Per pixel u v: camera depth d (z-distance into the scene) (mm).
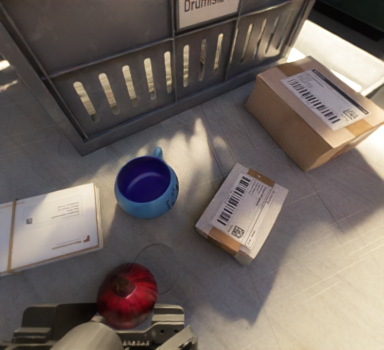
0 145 410
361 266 329
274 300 301
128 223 346
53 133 430
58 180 379
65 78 287
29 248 294
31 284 298
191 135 443
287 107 377
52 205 326
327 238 349
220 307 294
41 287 296
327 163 423
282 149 434
